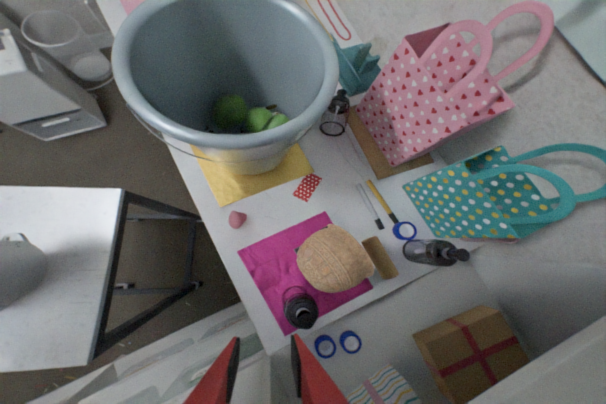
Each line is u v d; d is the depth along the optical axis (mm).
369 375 564
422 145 464
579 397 269
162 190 1391
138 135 1454
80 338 500
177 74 395
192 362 826
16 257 483
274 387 463
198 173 534
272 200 537
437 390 573
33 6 1265
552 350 293
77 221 552
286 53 399
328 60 317
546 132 406
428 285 630
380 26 602
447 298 627
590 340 288
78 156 1386
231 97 474
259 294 487
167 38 346
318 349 547
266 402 404
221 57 427
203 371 713
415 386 569
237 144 276
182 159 537
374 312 598
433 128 424
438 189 473
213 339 848
